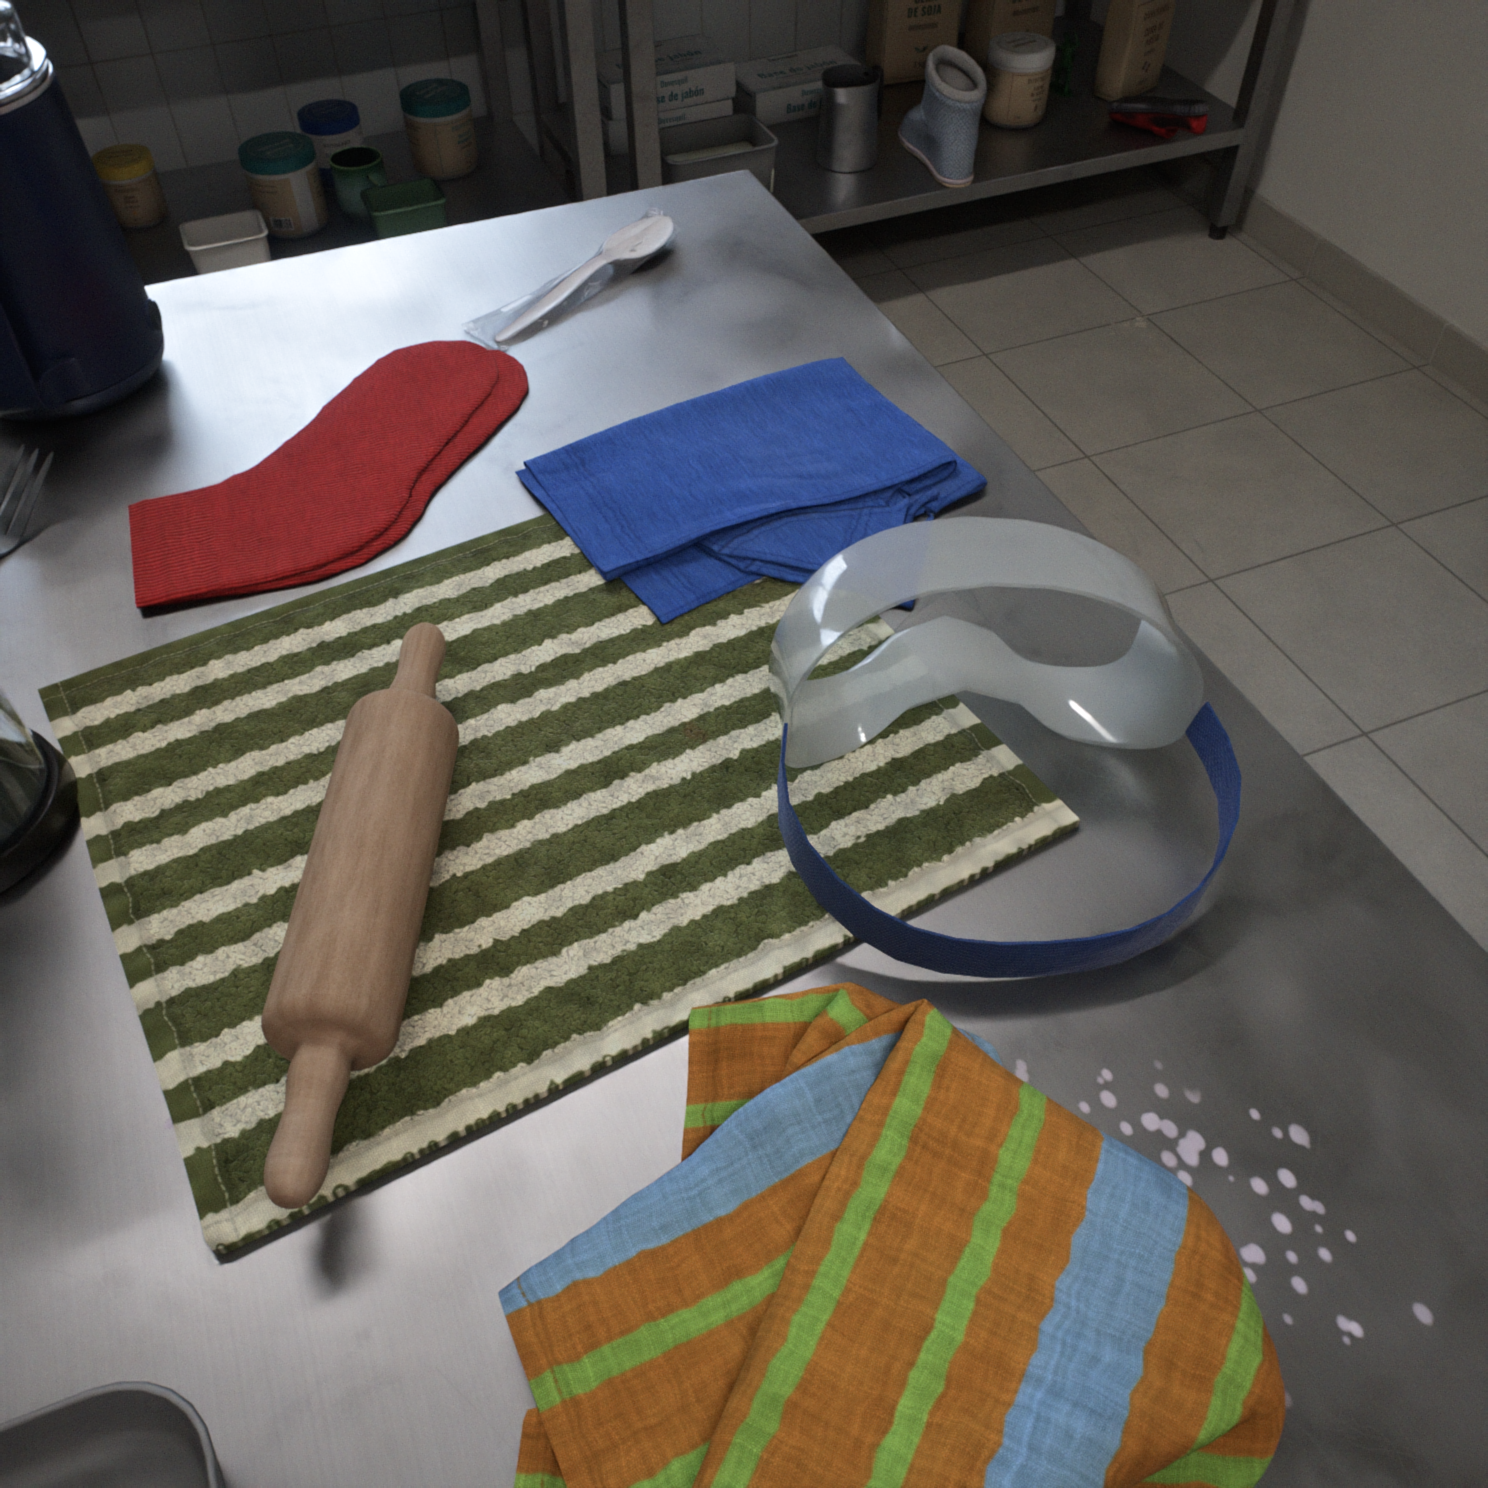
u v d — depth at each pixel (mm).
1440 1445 358
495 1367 374
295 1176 378
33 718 546
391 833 447
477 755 524
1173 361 2329
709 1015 438
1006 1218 382
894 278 2533
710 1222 391
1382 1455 356
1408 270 2313
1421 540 1993
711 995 449
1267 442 2164
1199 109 2342
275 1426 364
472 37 2451
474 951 462
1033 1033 443
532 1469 349
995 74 2402
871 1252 375
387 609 582
